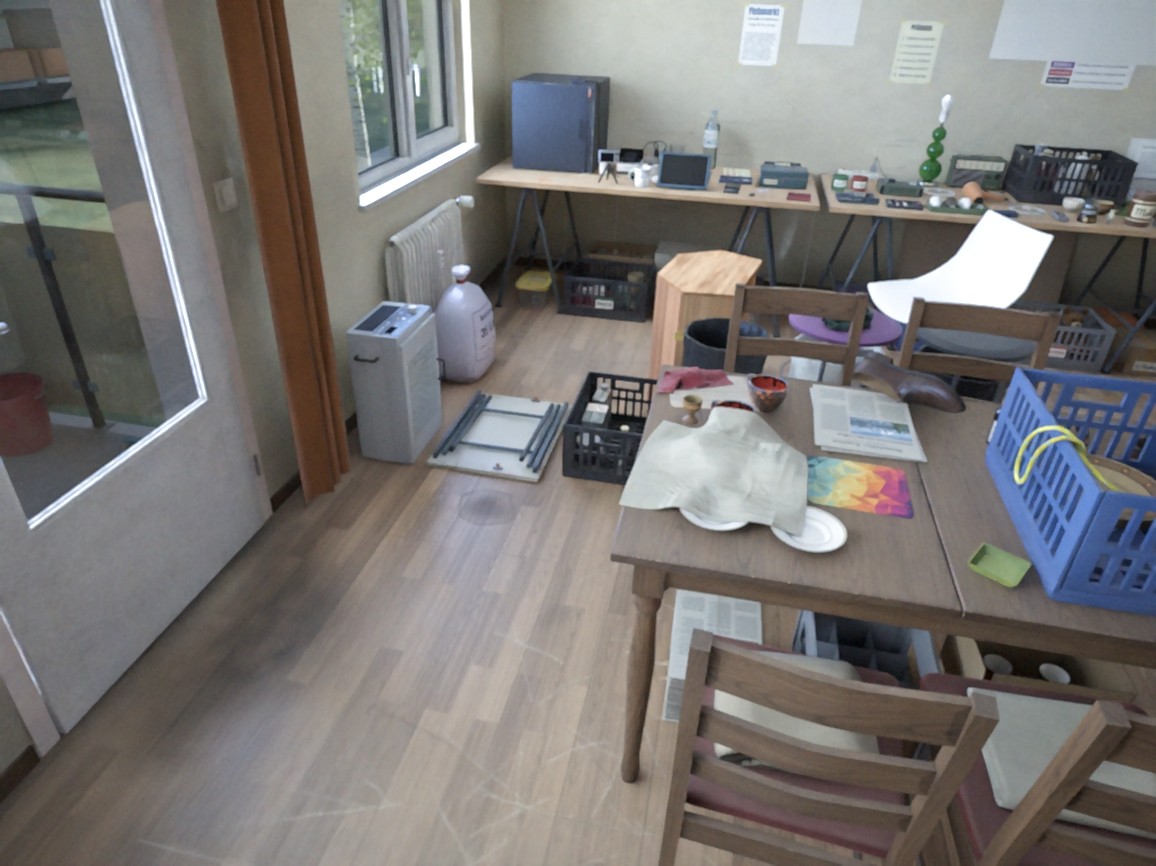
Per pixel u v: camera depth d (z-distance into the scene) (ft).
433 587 7.915
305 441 8.530
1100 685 5.976
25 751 5.908
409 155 11.999
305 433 8.490
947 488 5.383
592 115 13.405
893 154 14.298
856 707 3.263
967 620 4.562
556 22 14.434
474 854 5.509
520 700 6.702
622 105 14.906
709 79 14.347
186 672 6.865
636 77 14.603
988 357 7.952
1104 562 4.640
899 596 4.403
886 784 3.565
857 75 13.792
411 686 6.800
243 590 7.797
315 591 7.813
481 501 9.246
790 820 4.192
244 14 6.442
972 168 13.594
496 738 6.359
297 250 7.683
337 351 9.971
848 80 13.862
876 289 10.909
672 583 4.916
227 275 7.570
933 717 3.220
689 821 4.285
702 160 12.978
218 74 7.056
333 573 8.057
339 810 5.771
